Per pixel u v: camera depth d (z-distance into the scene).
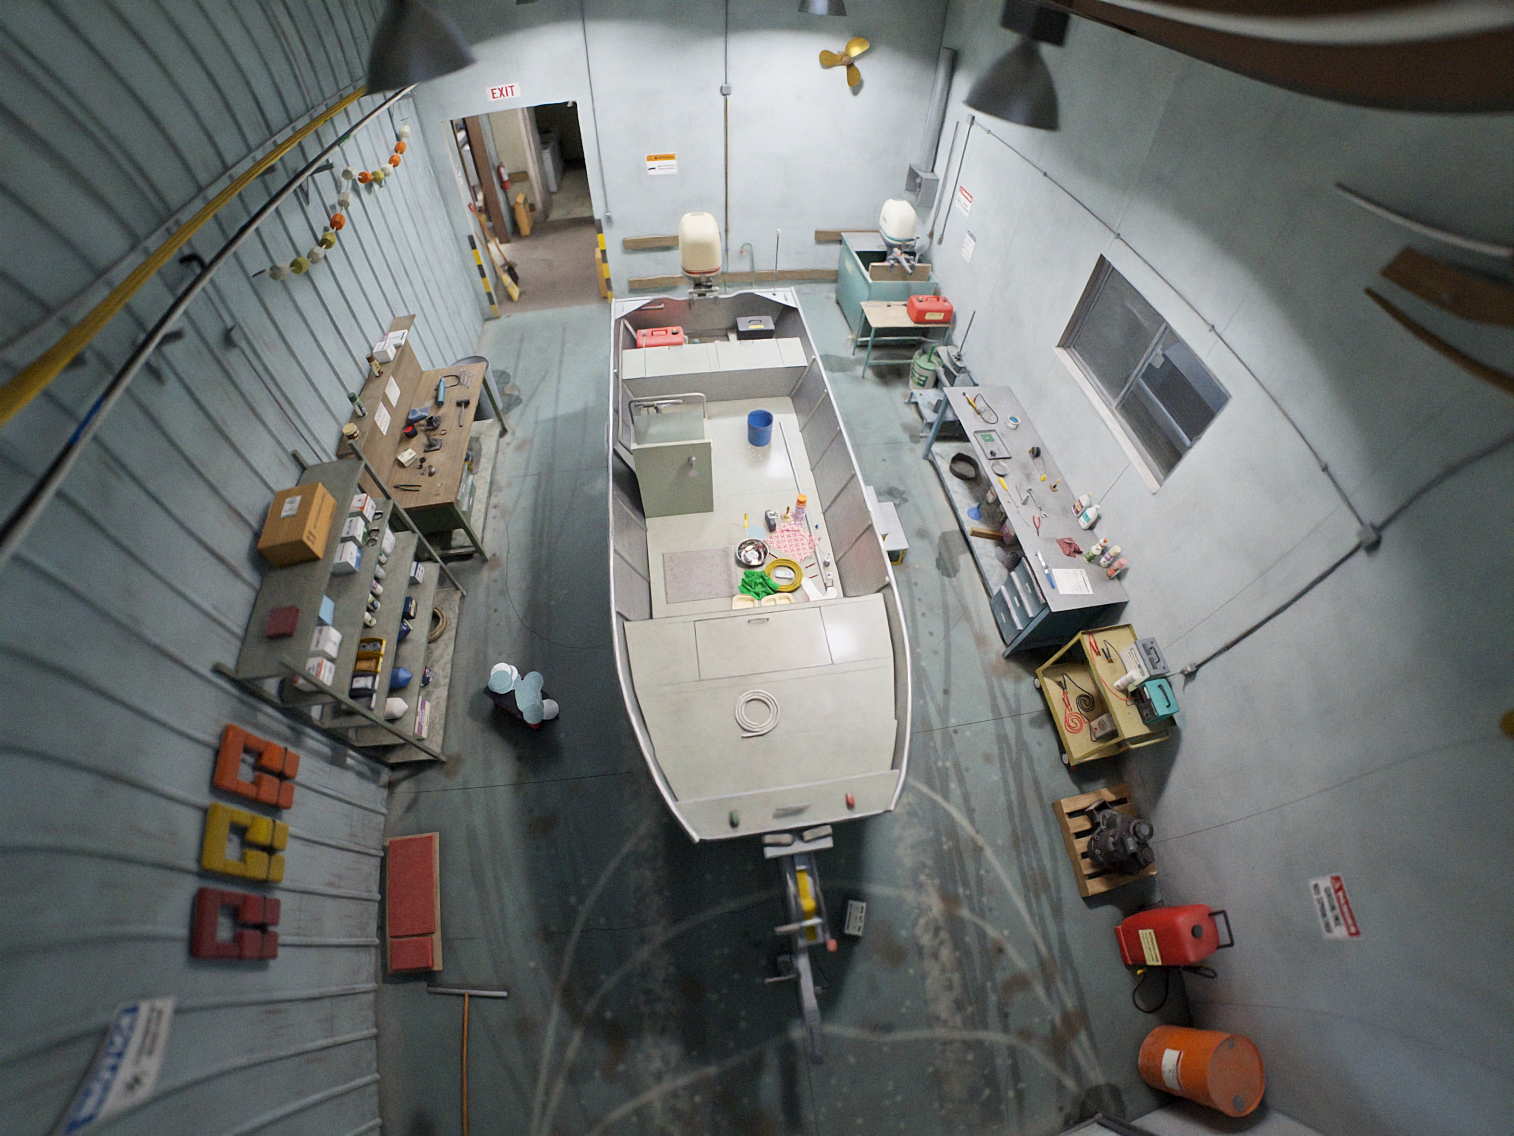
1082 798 3.788
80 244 1.473
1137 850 3.261
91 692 1.569
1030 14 1.448
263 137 2.435
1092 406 3.937
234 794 2.328
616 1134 2.757
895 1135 2.771
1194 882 3.178
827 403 4.509
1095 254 3.553
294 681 2.718
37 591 1.374
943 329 6.142
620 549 3.746
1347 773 2.076
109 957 1.423
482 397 5.613
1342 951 1.969
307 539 2.699
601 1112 2.825
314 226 3.155
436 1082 2.827
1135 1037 2.990
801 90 5.117
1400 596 1.778
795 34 4.580
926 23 4.481
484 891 3.502
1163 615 3.475
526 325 6.859
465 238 5.973
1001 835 3.779
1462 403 1.427
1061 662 4.513
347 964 2.898
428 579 4.159
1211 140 2.237
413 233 4.814
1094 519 4.024
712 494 4.210
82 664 1.540
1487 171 1.318
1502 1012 1.479
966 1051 3.037
